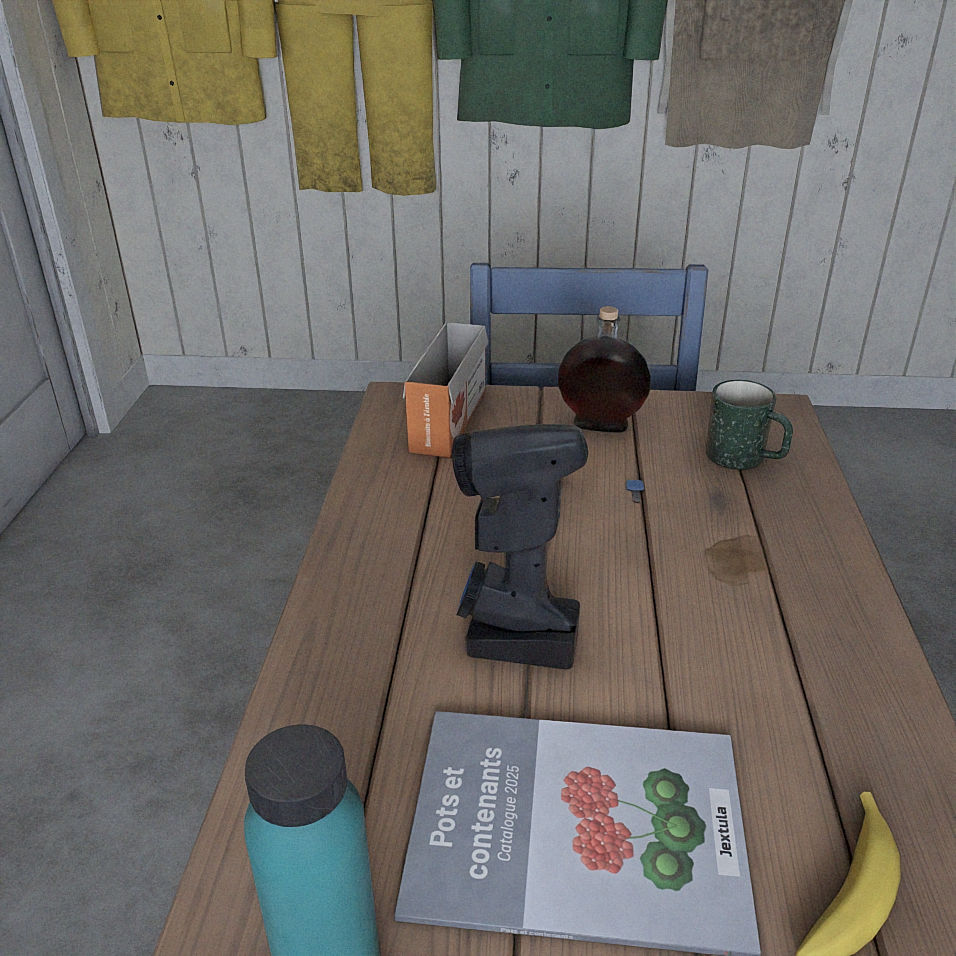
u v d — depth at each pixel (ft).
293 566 7.497
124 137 8.720
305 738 1.878
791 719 2.942
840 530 3.768
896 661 3.151
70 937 4.917
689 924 2.350
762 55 7.677
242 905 2.430
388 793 2.720
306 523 7.983
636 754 2.798
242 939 2.354
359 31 7.825
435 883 2.449
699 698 3.019
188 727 6.107
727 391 4.195
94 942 4.893
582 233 8.874
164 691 6.374
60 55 8.110
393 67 7.916
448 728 2.887
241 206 8.991
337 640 3.256
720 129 8.092
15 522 8.026
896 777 2.754
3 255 7.769
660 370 5.368
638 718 2.950
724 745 2.824
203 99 8.152
